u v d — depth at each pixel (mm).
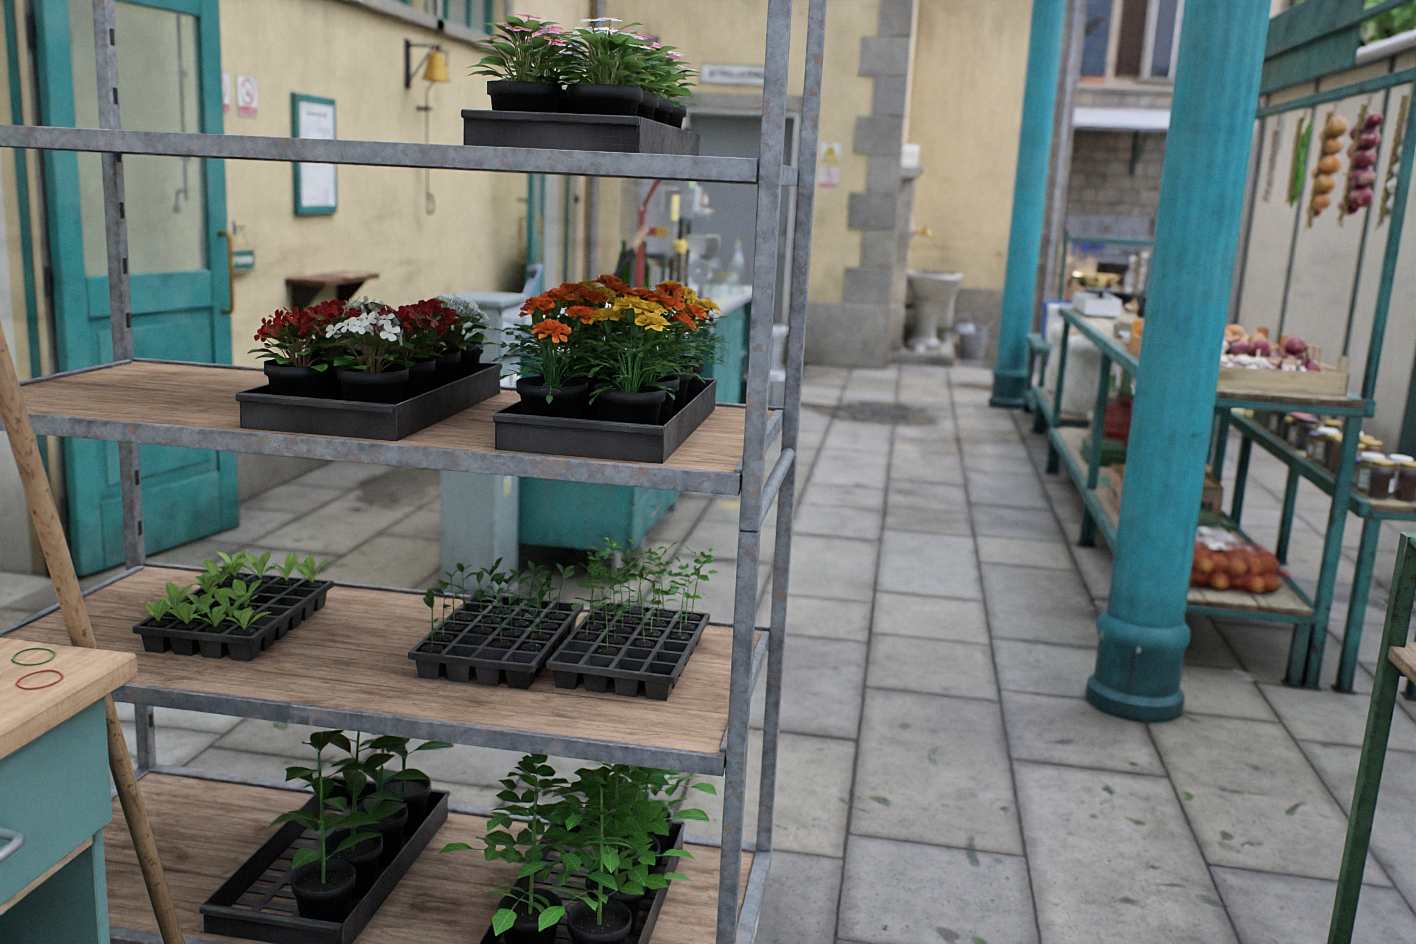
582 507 4510
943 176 13120
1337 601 4788
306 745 3171
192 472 4772
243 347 5389
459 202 7779
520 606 2134
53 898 1469
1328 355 8998
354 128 6263
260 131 5379
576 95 1671
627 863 1946
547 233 10410
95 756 1404
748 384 1642
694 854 2359
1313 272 9492
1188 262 3319
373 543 4926
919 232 11216
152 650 2054
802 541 5252
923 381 10043
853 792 3064
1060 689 3781
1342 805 3122
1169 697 3587
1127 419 6072
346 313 1953
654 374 1805
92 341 4258
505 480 4299
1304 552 5467
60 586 1396
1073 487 6512
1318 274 9371
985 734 3435
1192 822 2997
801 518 5623
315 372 1831
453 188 7659
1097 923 2554
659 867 2308
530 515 4551
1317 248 9445
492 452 1730
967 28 12770
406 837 2363
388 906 2144
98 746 1408
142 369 2313
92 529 4344
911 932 2491
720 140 10650
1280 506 6313
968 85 12886
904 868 2728
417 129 7041
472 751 3183
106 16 2243
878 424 8044
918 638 4161
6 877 1275
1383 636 2144
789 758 3231
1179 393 3391
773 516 5634
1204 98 3230
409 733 1839
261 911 2111
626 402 1742
